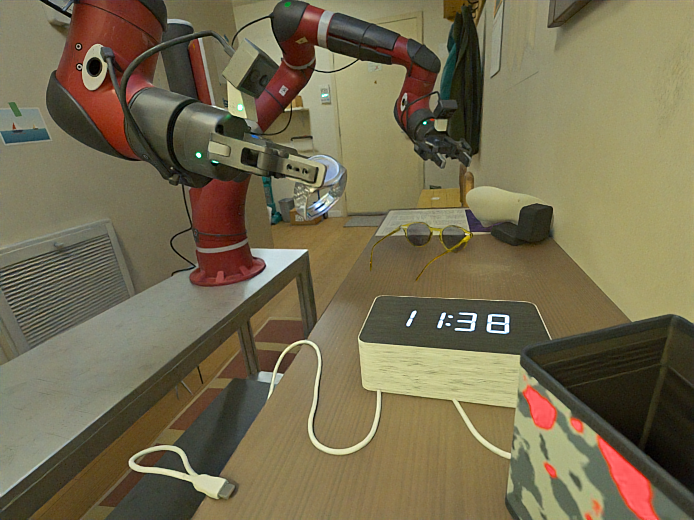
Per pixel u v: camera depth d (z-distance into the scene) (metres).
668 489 0.106
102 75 0.359
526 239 0.587
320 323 0.421
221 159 0.315
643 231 0.374
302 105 4.098
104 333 0.722
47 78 1.174
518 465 0.184
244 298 0.824
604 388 0.190
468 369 0.269
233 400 1.096
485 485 0.217
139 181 1.534
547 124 0.725
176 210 1.748
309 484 0.227
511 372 0.260
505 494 0.204
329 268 2.820
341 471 0.234
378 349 0.285
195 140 0.350
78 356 0.647
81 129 0.377
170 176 0.392
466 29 1.886
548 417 0.155
